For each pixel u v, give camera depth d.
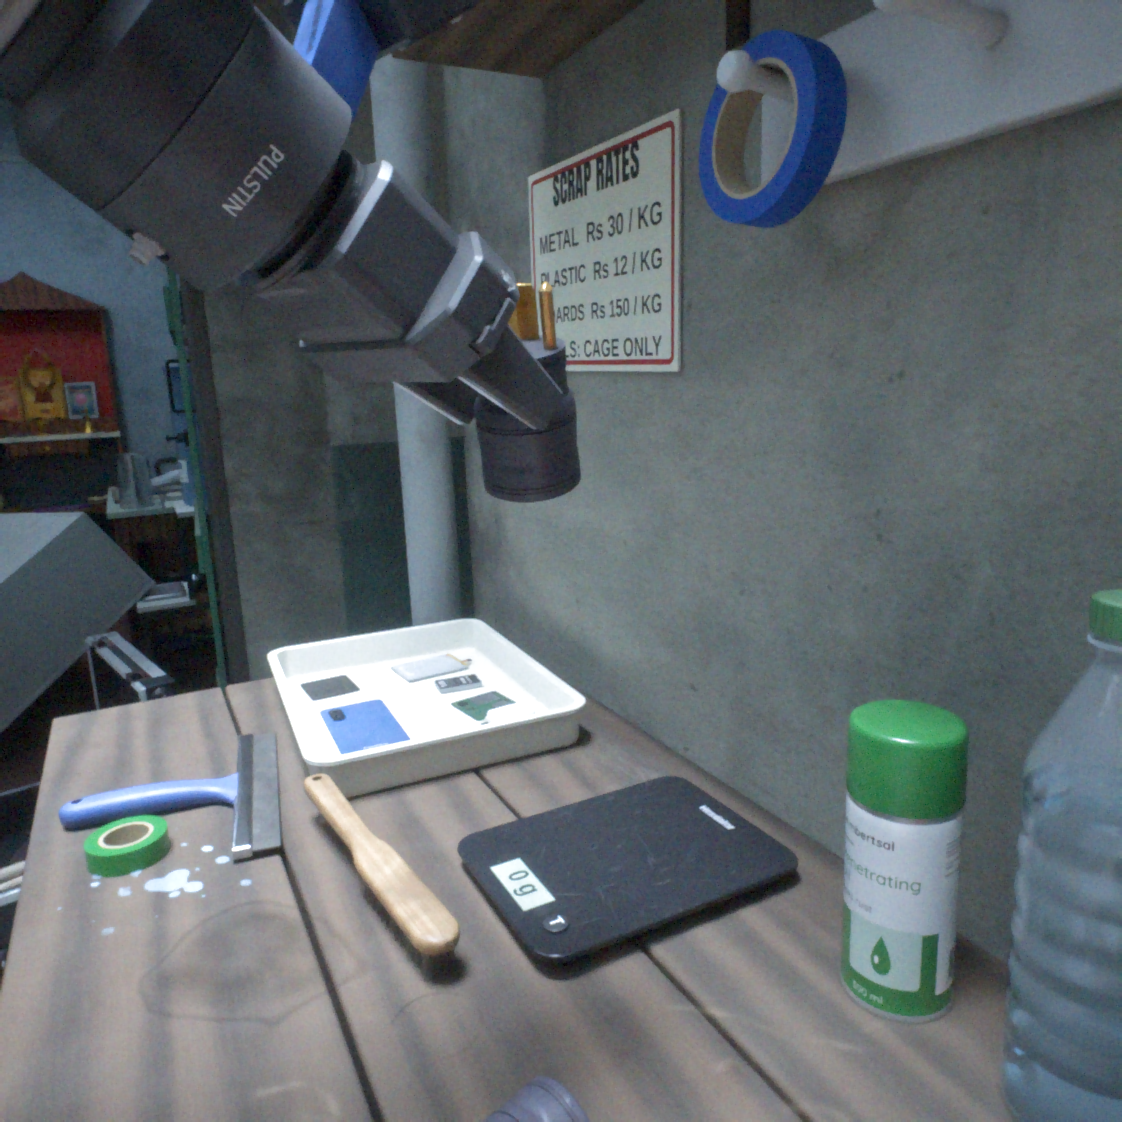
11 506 4.431
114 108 0.246
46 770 0.864
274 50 0.271
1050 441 0.471
